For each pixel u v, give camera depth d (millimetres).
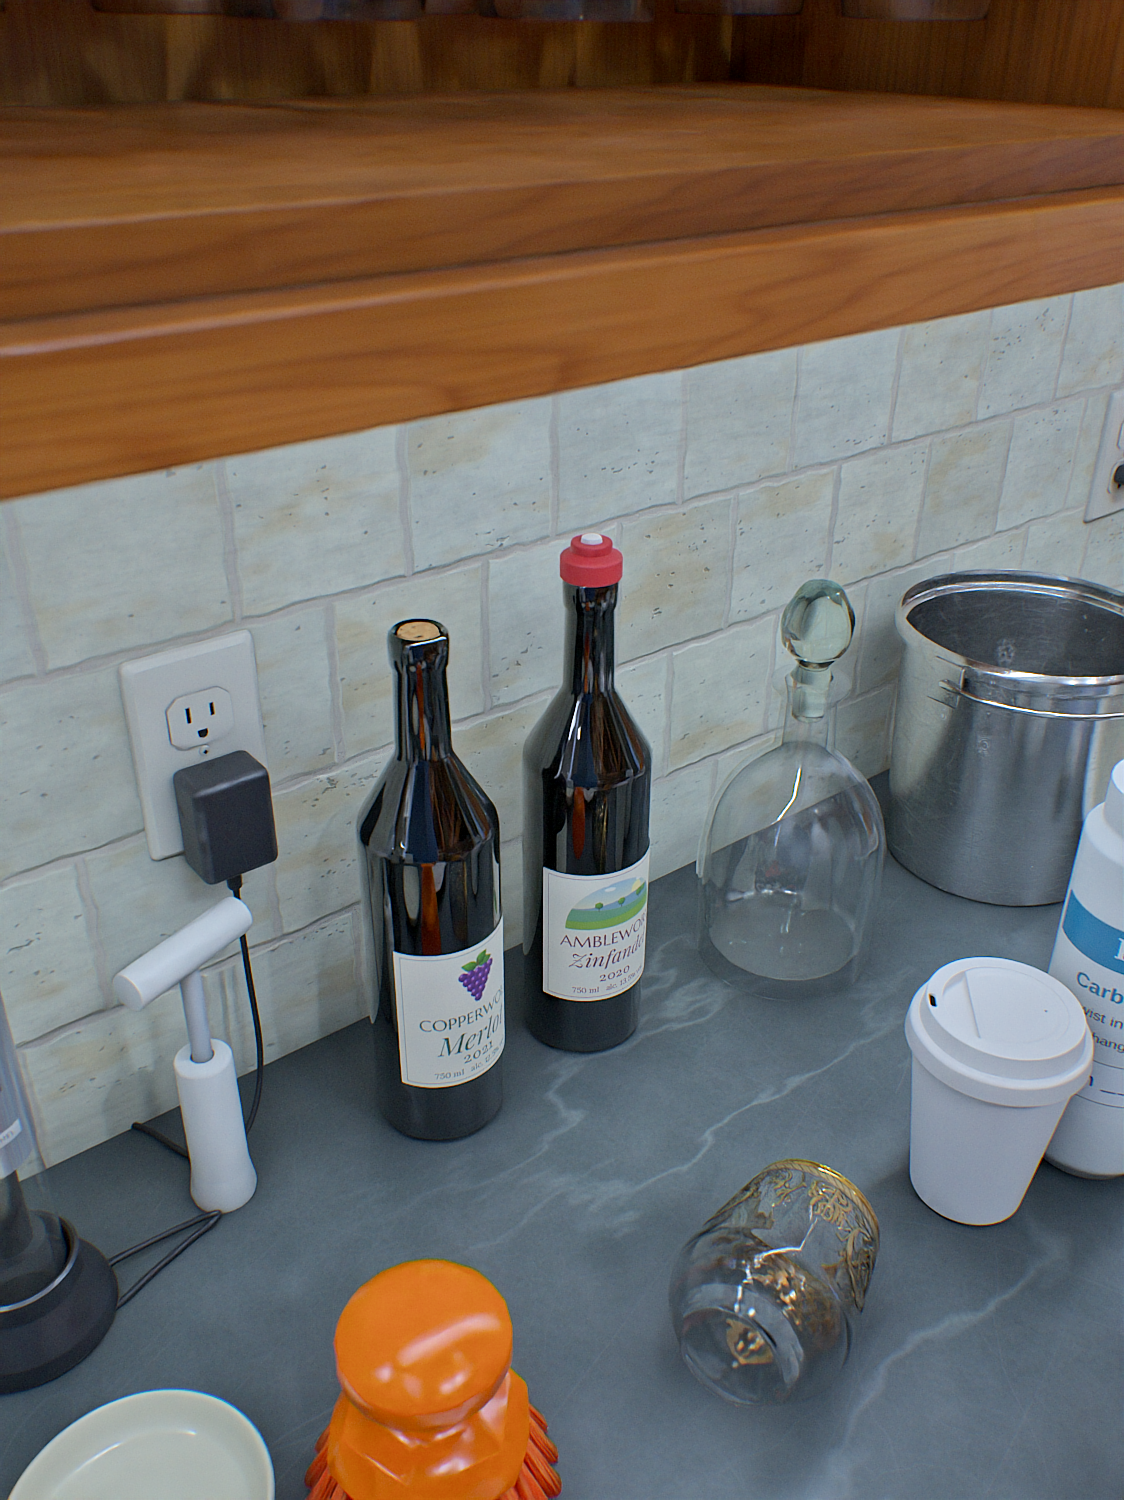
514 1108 768
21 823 634
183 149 380
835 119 501
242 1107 766
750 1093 781
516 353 320
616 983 784
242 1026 773
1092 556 1186
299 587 679
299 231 292
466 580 746
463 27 614
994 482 1041
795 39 680
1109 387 1091
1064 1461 586
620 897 753
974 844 925
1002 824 909
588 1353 630
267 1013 782
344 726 733
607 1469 581
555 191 330
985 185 432
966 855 933
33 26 505
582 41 656
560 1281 665
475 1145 743
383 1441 530
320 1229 691
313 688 709
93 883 672
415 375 305
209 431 279
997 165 432
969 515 1037
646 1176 725
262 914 749
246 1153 700
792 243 364
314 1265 672
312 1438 592
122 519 605
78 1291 625
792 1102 775
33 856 645
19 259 259
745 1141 748
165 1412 583
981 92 609
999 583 1005
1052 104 584
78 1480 563
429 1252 680
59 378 255
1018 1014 655
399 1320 516
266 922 754
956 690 864
